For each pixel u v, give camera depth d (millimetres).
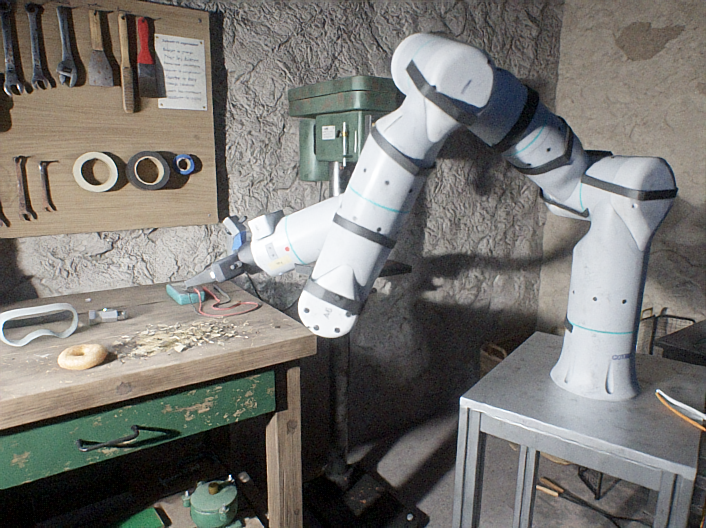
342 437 1857
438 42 682
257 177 1765
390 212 735
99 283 1541
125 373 952
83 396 915
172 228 1647
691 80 2105
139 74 1438
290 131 1811
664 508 720
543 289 2840
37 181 1368
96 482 1521
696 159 2127
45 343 1093
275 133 1772
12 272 1412
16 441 896
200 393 1083
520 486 1289
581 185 881
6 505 1508
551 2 2484
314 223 871
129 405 1001
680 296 2238
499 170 2472
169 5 1502
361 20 1888
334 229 774
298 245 883
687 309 2223
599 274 866
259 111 1729
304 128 1706
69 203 1422
